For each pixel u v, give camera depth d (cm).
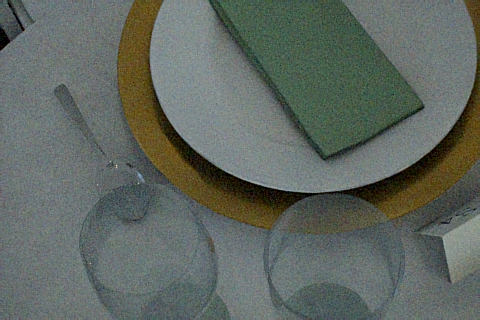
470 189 67.3
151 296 64.9
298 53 71.1
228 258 65.9
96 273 66.0
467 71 68.6
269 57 71.1
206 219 67.4
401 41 72.1
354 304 63.7
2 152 70.9
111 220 67.9
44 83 73.5
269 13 73.1
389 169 65.2
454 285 63.9
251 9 73.4
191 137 67.4
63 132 71.6
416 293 63.8
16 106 72.6
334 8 72.5
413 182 66.3
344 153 67.1
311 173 65.9
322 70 70.2
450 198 67.0
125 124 71.7
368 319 63.1
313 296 64.2
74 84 73.5
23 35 75.9
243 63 72.1
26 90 73.2
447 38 70.8
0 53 75.3
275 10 73.2
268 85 71.0
